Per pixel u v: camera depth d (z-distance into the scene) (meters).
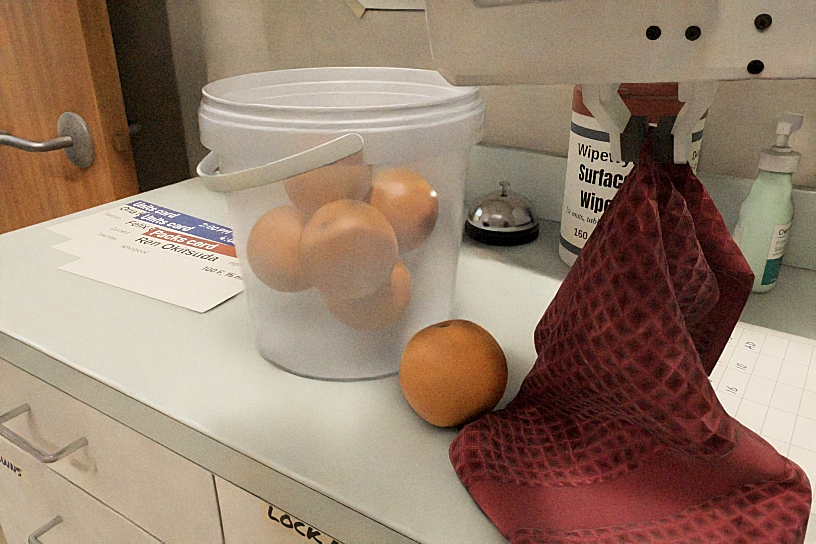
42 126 1.022
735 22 0.248
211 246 0.709
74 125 0.955
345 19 0.880
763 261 0.589
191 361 0.501
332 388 0.467
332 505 0.374
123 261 0.677
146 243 0.720
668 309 0.316
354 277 0.436
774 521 0.334
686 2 0.251
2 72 1.032
